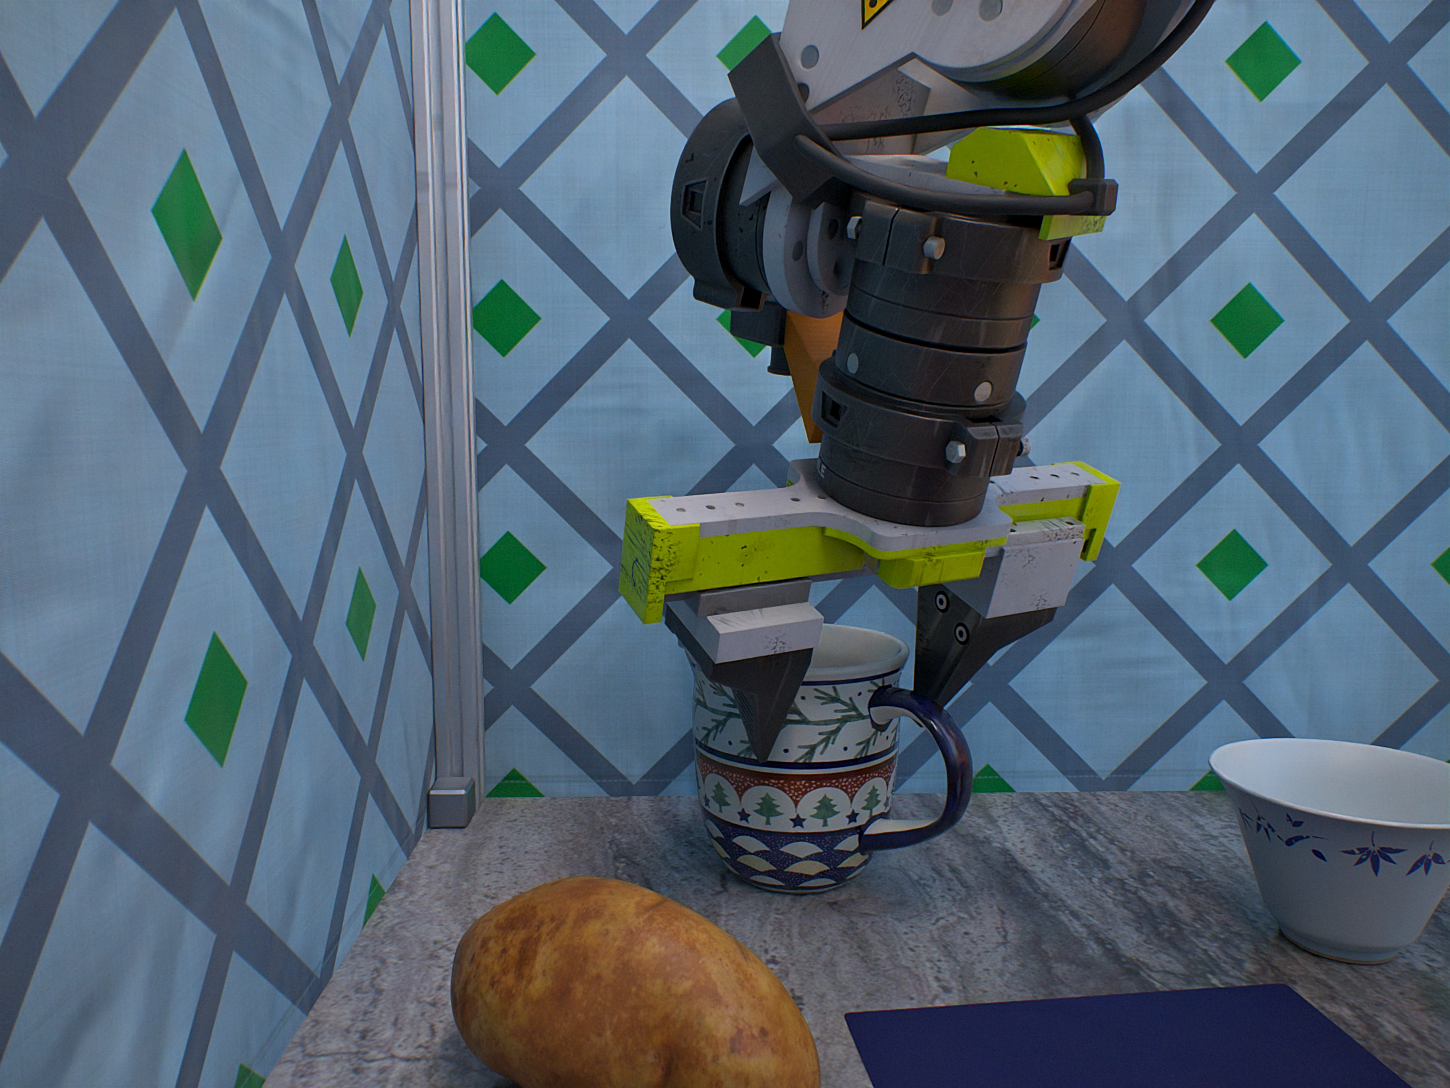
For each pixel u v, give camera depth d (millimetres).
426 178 456
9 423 184
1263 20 477
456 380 467
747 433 493
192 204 251
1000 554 358
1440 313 496
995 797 512
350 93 369
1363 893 340
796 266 323
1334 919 348
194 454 252
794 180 302
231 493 272
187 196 249
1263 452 501
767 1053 252
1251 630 512
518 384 487
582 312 484
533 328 484
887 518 324
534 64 470
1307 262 491
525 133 474
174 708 242
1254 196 486
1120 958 359
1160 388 496
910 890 411
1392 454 503
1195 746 519
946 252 282
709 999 256
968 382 303
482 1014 273
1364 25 478
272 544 299
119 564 219
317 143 336
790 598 336
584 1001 261
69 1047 201
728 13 470
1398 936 346
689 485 495
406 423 441
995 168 278
